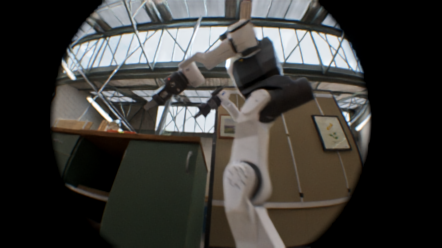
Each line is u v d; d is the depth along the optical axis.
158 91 0.559
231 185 0.445
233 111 0.979
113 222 0.601
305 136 1.439
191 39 3.249
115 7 3.959
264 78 0.712
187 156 0.796
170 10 4.289
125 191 0.693
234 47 0.500
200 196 0.958
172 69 4.325
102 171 1.119
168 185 0.707
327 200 1.054
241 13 2.379
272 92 0.601
